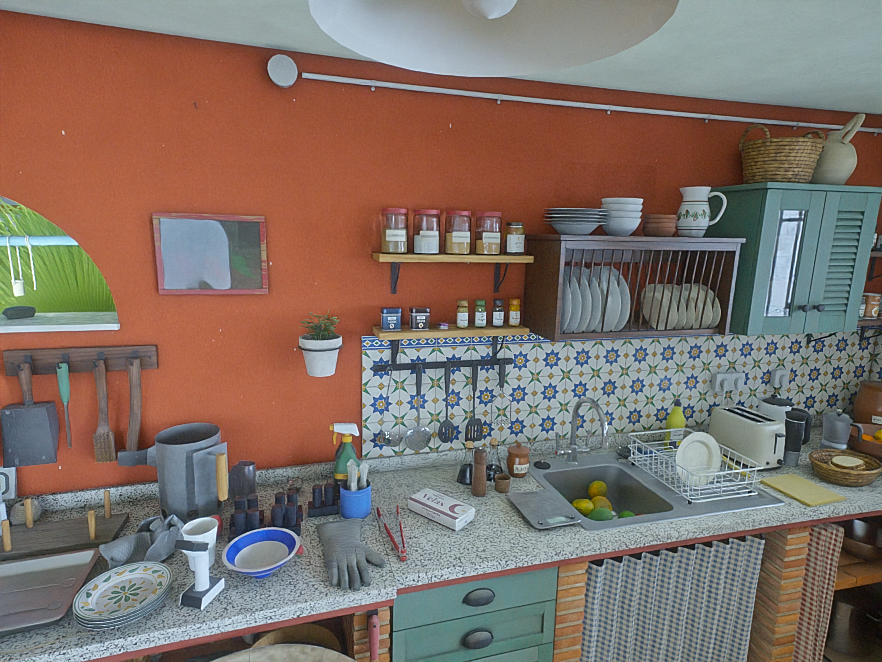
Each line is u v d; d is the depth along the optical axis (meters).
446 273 1.947
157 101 1.588
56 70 1.508
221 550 1.500
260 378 1.823
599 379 2.222
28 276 2.054
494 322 1.926
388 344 1.924
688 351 2.329
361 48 0.592
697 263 2.158
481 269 1.984
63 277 2.083
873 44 1.551
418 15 0.593
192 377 1.759
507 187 1.954
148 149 1.603
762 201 1.950
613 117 2.025
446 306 1.971
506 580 1.544
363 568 1.390
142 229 1.637
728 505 1.818
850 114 2.346
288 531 1.473
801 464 2.177
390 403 1.970
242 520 1.522
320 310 1.839
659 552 1.799
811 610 1.955
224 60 1.618
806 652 1.983
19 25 1.469
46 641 1.179
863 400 2.481
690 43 1.535
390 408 1.973
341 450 1.859
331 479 1.930
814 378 2.575
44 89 1.508
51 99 1.517
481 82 1.854
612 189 2.080
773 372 2.475
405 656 1.500
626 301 1.879
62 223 1.577
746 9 1.313
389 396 1.963
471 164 1.898
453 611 1.510
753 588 1.872
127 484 1.758
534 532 1.619
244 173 1.690
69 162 1.554
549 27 0.600
